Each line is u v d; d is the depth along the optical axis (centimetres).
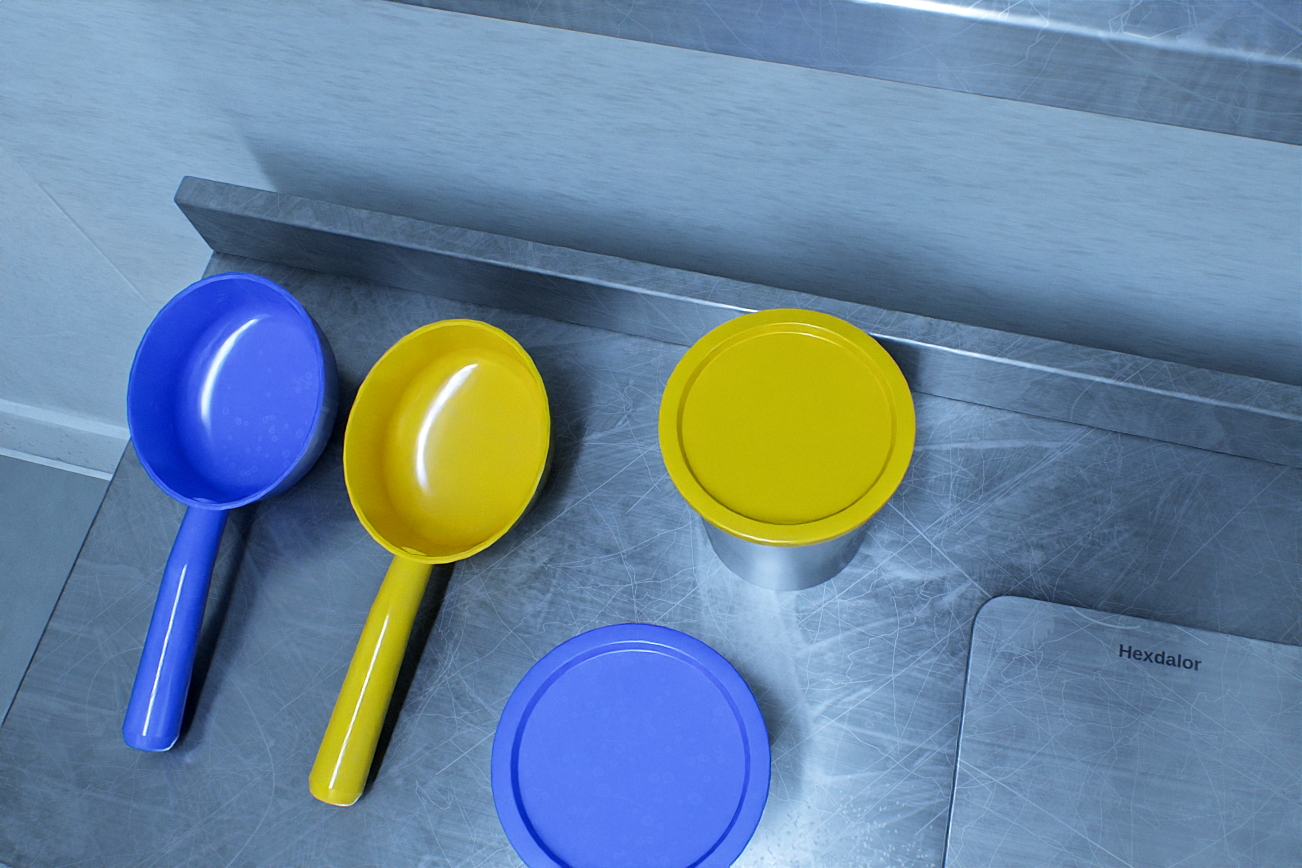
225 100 81.7
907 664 69.7
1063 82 30.7
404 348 71.0
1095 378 68.8
